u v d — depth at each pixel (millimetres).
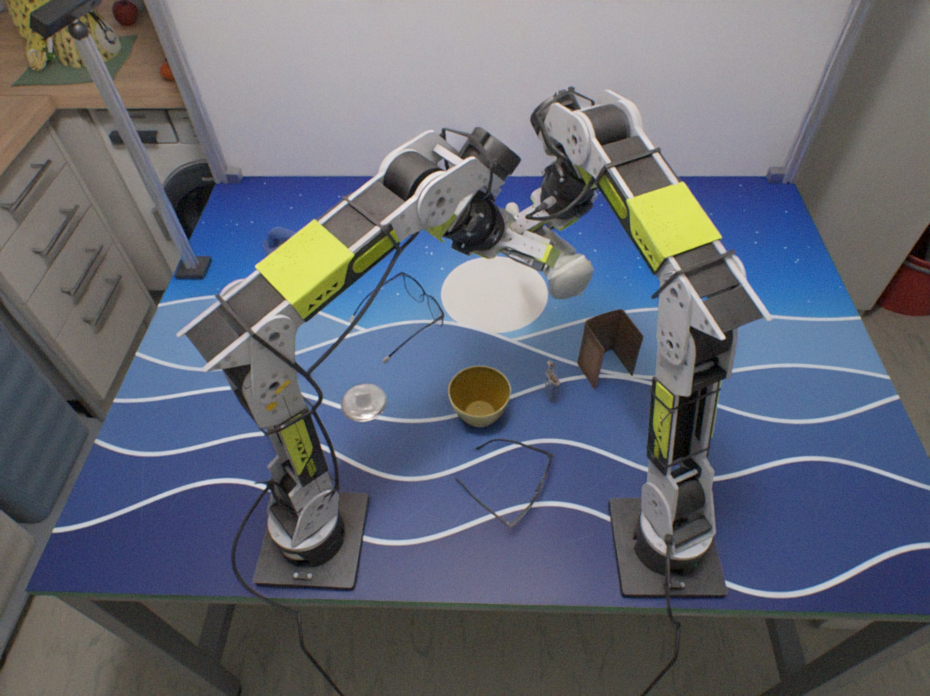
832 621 1561
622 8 1202
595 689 1538
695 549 832
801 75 1290
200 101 1366
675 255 623
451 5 1208
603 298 1239
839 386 1093
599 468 1003
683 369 661
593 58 1278
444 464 1015
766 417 1056
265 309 588
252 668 1586
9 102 1609
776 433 1036
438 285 1273
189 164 1871
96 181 1885
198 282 1296
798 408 1066
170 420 1081
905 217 1886
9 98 1622
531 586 888
